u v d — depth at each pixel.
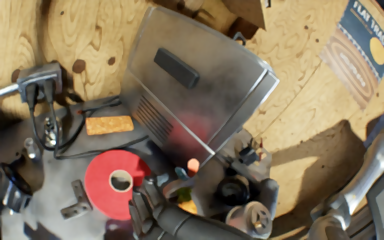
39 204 0.087
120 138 0.291
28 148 0.105
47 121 0.157
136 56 0.271
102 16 0.192
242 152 0.433
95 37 0.216
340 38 0.340
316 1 0.338
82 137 0.232
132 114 0.333
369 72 0.272
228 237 0.068
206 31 0.181
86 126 0.256
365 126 0.349
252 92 0.175
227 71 0.184
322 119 0.519
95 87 0.309
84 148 0.220
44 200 0.099
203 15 0.425
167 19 0.207
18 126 0.121
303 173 0.631
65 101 0.245
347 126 0.432
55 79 0.161
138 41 0.259
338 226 0.090
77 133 0.226
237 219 0.175
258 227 0.152
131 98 0.318
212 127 0.222
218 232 0.072
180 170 0.198
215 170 0.370
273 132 0.688
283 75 0.585
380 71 0.206
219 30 0.580
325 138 0.525
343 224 0.097
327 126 0.508
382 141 0.137
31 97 0.108
